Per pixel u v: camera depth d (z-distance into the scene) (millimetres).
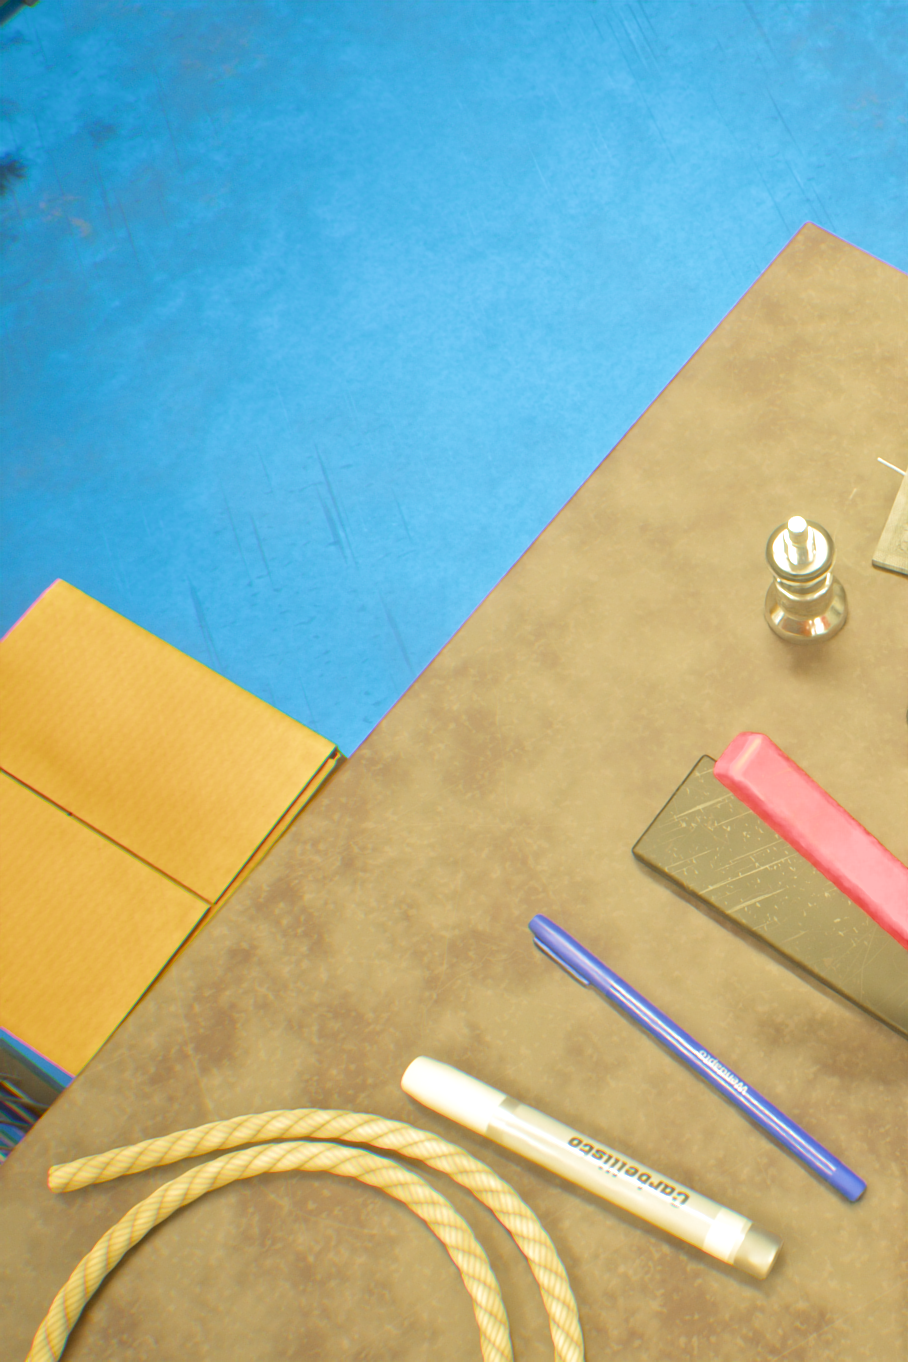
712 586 602
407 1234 510
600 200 1862
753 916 541
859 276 658
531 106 1918
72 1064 927
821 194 1867
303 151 1890
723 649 591
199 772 999
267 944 547
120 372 1767
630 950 547
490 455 1726
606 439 1734
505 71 1939
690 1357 496
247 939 548
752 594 600
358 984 542
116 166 1880
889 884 460
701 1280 505
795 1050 533
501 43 1957
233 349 1779
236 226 1846
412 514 1697
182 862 976
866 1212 513
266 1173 517
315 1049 533
